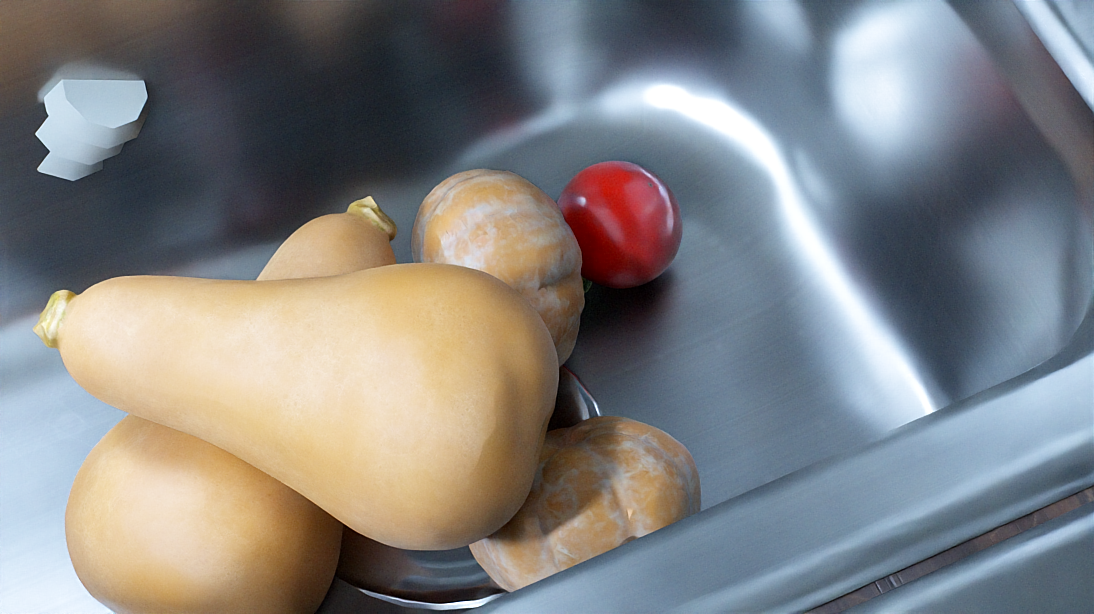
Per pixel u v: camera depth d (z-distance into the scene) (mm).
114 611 673
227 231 755
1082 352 554
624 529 656
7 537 719
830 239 749
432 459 611
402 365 612
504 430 616
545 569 661
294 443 623
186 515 646
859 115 722
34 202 723
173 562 646
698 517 537
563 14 758
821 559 527
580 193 731
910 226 715
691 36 767
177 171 738
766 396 731
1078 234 612
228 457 654
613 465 660
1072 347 555
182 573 646
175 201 744
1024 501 533
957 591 521
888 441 544
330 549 670
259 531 650
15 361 745
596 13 762
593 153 776
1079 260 613
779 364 736
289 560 657
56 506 724
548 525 656
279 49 719
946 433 544
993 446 542
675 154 775
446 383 611
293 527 657
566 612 526
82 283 747
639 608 524
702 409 730
